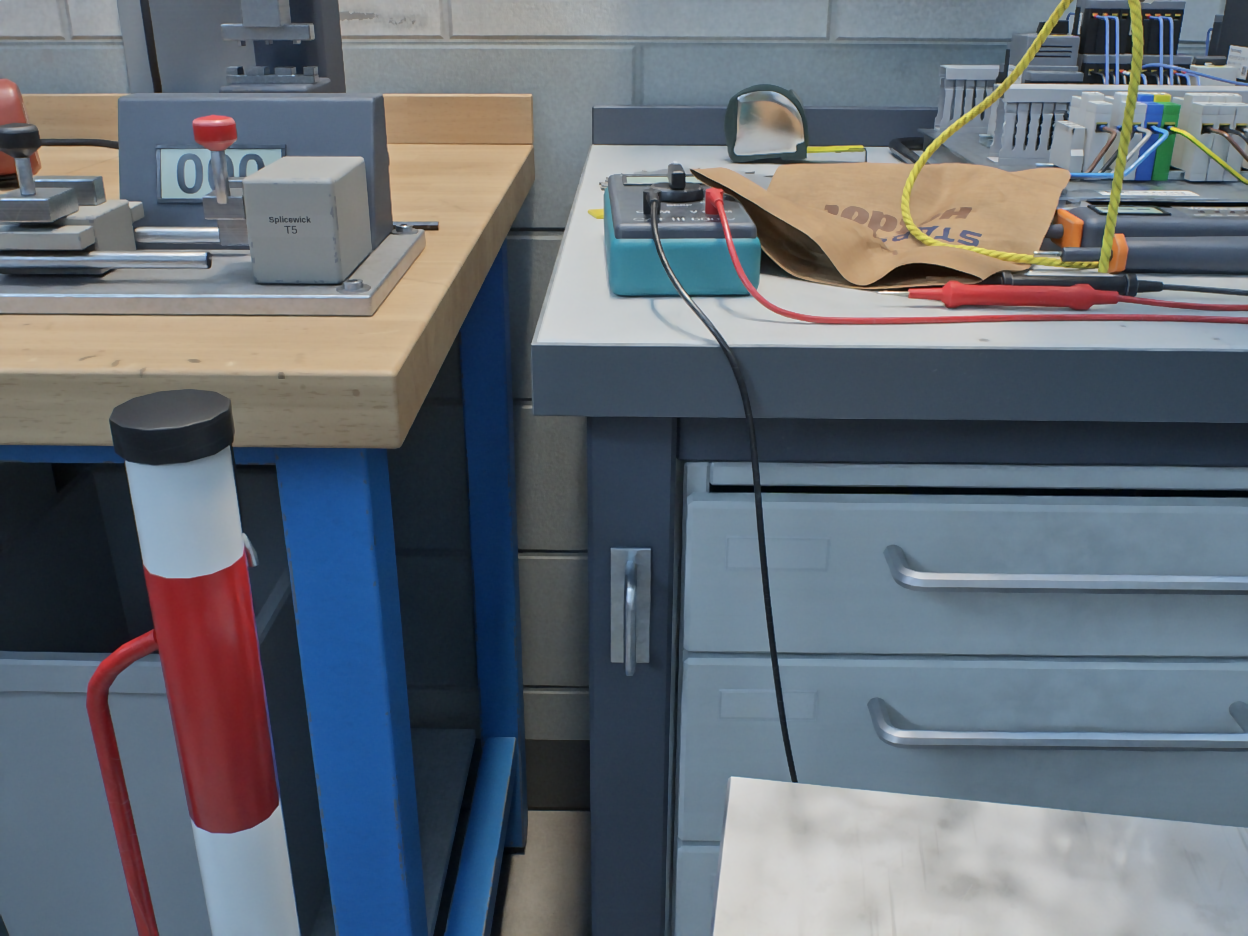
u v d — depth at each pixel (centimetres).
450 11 119.9
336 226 62.9
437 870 121.6
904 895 44.9
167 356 56.4
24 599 103.5
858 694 70.6
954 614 68.2
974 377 59.1
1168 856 46.9
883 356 58.7
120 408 45.6
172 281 64.9
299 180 61.9
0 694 87.7
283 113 71.3
